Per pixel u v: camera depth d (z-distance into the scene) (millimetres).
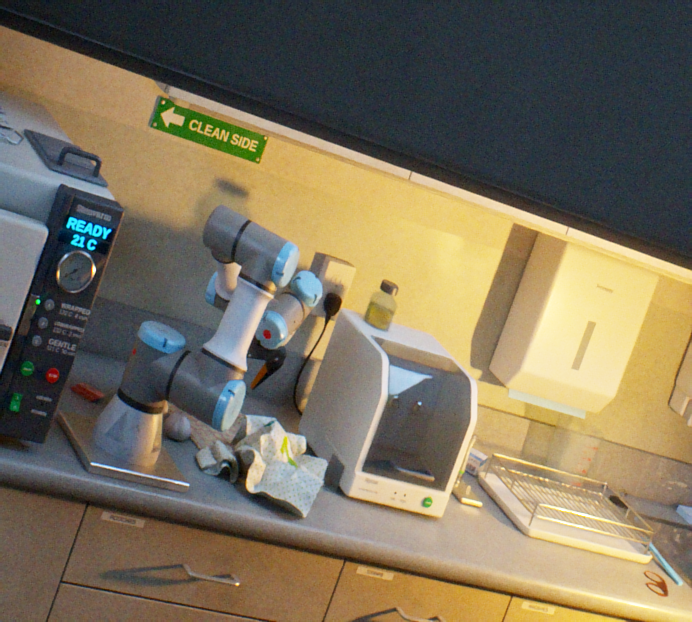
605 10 434
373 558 3803
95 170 3478
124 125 3983
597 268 4501
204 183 4104
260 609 3733
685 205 459
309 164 4215
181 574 3628
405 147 418
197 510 3582
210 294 3788
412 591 3899
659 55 444
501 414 4615
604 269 4511
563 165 439
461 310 4507
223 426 3550
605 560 4325
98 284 3412
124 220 4037
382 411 3928
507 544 4132
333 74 405
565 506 4388
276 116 416
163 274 4113
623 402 4813
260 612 3735
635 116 445
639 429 4861
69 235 3361
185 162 4071
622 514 4529
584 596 4093
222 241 3597
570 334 4512
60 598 3517
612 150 445
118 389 3597
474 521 4171
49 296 3373
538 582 4025
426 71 416
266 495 3730
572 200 443
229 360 3549
